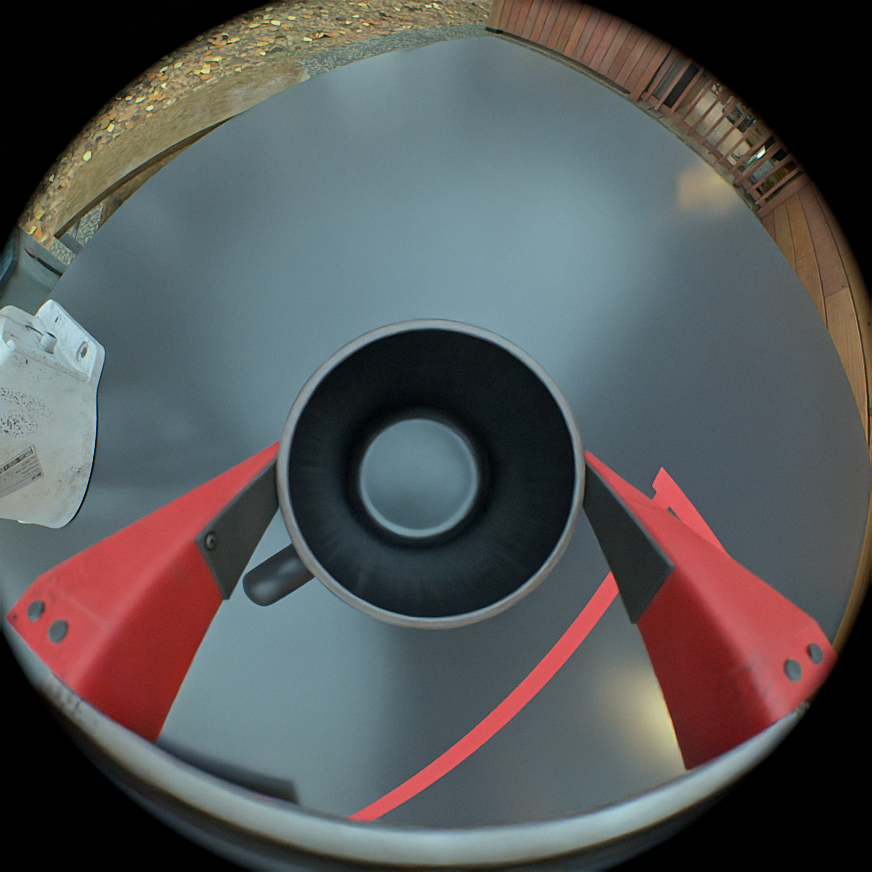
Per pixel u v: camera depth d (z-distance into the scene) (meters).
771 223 1.375
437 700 0.159
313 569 0.079
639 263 0.212
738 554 0.191
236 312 0.176
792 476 0.211
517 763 0.156
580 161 0.225
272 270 0.181
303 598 0.161
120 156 0.580
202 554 0.051
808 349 0.246
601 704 0.167
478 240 0.197
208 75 1.066
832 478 0.227
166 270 0.175
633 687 0.170
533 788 0.153
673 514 0.188
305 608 0.160
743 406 0.208
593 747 0.161
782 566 0.198
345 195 0.193
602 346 0.196
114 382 0.162
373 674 0.159
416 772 0.150
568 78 0.266
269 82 0.671
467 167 0.207
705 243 0.232
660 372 0.200
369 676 0.158
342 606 0.162
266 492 0.078
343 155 0.199
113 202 0.838
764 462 0.206
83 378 0.145
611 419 0.190
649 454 0.191
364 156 0.200
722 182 0.273
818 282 0.748
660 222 0.225
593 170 0.225
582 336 0.195
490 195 0.204
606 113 0.255
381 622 0.163
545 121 0.231
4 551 0.123
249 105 0.643
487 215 0.201
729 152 1.318
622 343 0.198
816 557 0.208
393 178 0.199
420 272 0.190
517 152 0.216
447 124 0.215
